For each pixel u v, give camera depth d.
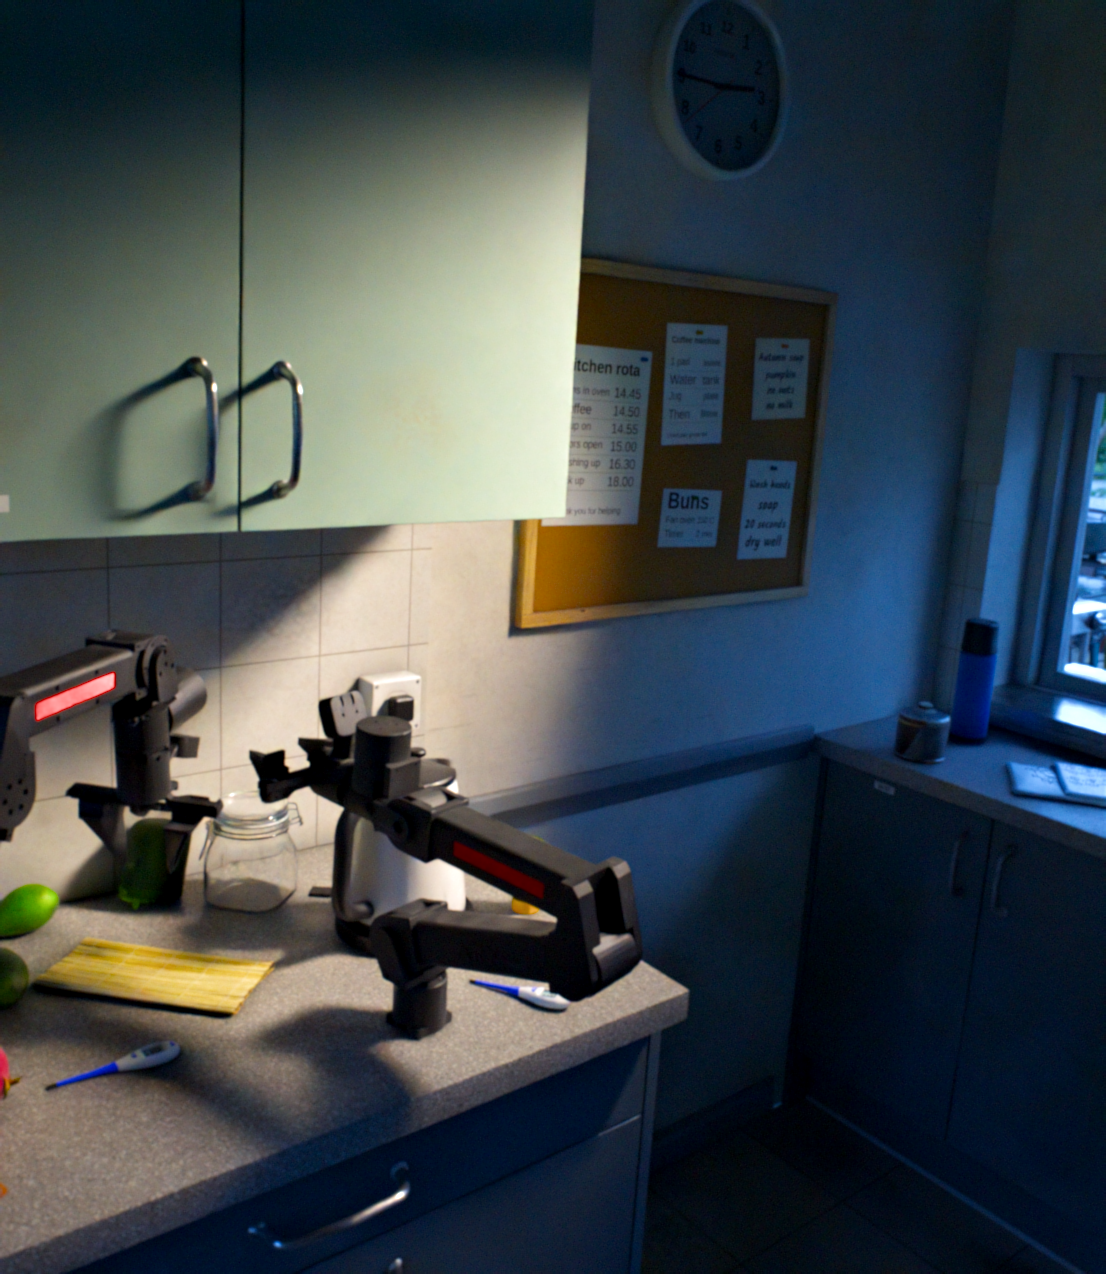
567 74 1.402
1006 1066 2.236
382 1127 1.168
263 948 1.466
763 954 2.553
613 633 2.084
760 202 2.101
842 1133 2.612
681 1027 2.425
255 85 1.173
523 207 1.400
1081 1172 2.129
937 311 2.489
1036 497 2.698
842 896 2.519
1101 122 2.340
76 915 1.519
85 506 1.152
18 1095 1.149
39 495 1.123
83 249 1.104
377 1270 1.255
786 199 2.140
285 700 1.695
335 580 1.707
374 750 1.273
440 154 1.318
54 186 1.077
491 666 1.928
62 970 1.364
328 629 1.716
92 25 1.069
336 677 1.740
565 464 1.518
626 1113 1.463
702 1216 2.327
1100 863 2.057
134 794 1.265
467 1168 1.309
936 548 2.659
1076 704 2.620
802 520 2.330
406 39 1.264
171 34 1.113
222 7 1.138
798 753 2.469
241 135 1.180
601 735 2.115
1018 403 2.574
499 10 1.327
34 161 1.062
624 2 1.831
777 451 2.244
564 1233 1.435
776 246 2.148
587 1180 1.442
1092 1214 2.118
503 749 1.979
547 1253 1.423
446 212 1.337
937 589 2.694
